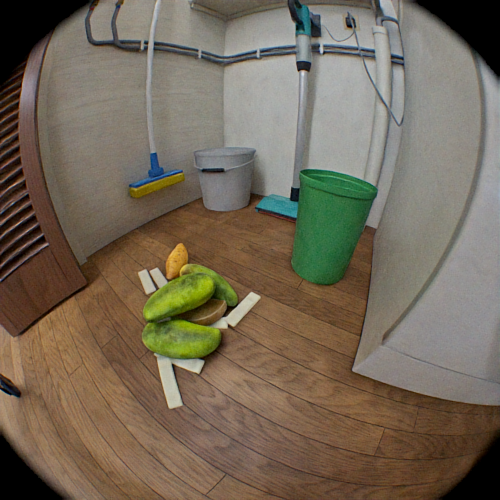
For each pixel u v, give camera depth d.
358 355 0.267
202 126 0.743
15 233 0.183
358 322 0.358
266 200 0.789
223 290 0.368
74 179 0.384
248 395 0.249
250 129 0.793
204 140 0.797
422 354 0.158
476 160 0.058
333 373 0.273
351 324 0.355
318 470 0.136
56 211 0.348
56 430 0.093
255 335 0.342
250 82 0.633
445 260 0.111
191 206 0.846
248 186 0.779
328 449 0.164
